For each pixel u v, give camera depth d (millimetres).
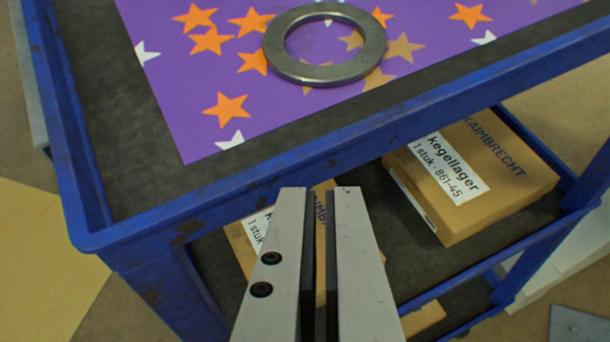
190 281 252
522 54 237
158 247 211
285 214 92
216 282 575
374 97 264
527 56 236
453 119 251
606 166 516
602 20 250
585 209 575
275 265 77
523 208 613
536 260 705
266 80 276
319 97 266
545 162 639
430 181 584
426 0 314
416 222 609
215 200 198
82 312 1128
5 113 1553
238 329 65
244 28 307
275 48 284
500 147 609
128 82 283
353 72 268
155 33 309
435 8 309
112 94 277
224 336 332
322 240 538
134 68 290
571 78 1509
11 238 1261
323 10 304
